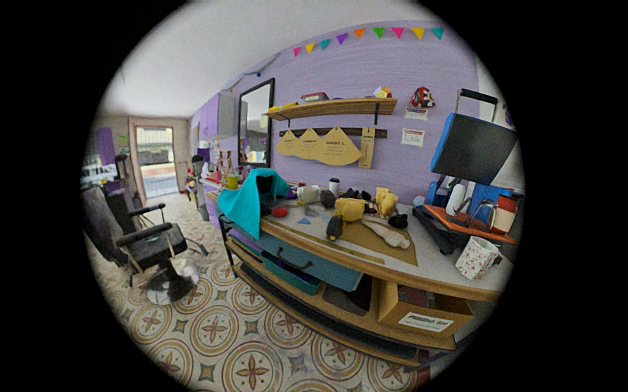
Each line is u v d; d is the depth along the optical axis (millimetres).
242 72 1223
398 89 584
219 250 1284
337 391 267
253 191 437
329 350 496
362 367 373
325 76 801
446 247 245
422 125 575
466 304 202
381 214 552
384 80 609
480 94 160
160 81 896
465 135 231
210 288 813
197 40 561
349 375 342
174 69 808
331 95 828
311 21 554
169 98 1387
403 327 306
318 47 737
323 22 555
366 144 777
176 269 836
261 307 761
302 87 922
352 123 815
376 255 291
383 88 516
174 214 1871
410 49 435
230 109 1393
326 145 893
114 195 512
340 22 533
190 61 790
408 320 292
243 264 892
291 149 1078
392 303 339
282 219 467
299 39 756
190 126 2605
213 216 1557
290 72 932
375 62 591
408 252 285
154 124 1964
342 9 416
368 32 517
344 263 295
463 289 137
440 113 488
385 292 444
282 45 831
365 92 702
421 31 326
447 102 440
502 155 160
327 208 604
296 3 398
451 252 232
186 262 974
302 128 1029
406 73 518
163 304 521
